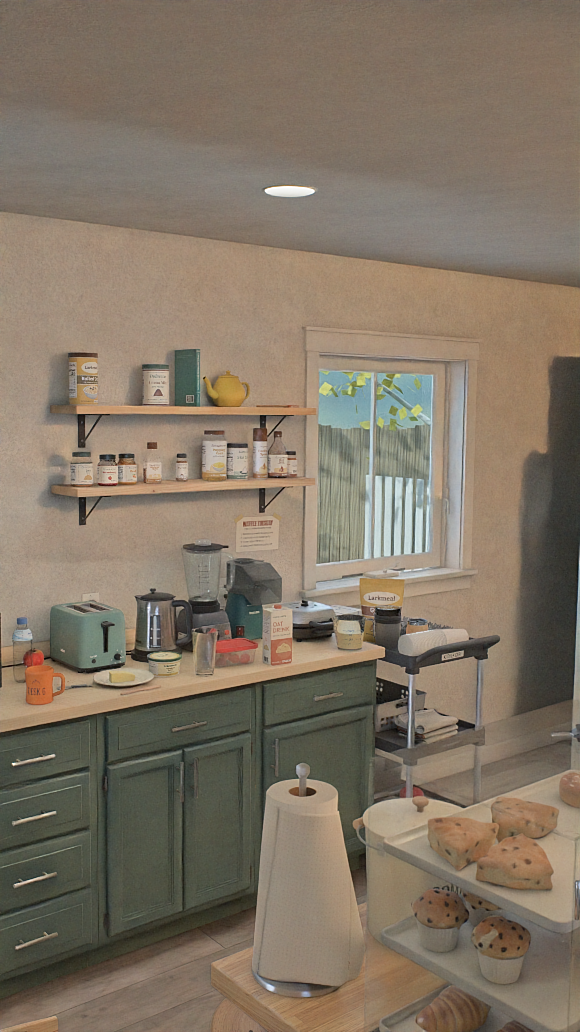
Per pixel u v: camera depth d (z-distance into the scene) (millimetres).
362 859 4088
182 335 3871
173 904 3355
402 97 2104
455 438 4922
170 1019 3009
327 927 1529
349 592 4504
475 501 4985
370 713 3835
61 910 3099
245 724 3474
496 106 2159
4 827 2957
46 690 3042
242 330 4039
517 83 2005
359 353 4409
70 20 1701
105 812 3186
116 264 3673
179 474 3803
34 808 3011
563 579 5479
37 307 3503
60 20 1702
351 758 3808
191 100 2139
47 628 3635
